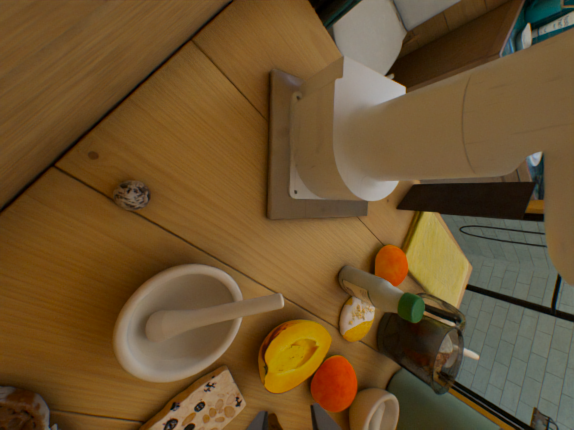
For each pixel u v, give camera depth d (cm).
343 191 24.4
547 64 11.5
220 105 23.8
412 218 45.9
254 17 25.2
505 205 30.7
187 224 22.9
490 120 13.5
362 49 96.0
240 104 25.0
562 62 11.0
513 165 14.8
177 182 22.1
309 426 34.1
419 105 17.1
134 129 20.0
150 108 20.5
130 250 20.4
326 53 31.0
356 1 29.3
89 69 12.7
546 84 11.4
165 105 21.1
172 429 22.0
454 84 15.5
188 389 23.5
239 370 27.1
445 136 15.7
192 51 22.1
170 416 21.9
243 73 24.9
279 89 26.3
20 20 7.5
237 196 25.5
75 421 19.1
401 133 18.1
